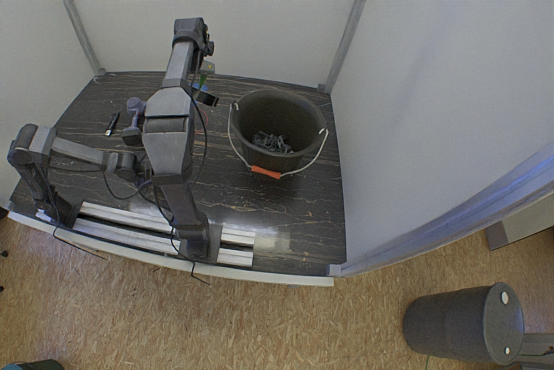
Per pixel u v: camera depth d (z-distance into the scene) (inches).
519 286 58.49
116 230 25.15
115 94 40.37
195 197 30.72
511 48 7.19
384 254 18.20
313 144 26.05
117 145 33.69
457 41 11.45
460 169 11.92
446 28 12.35
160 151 13.41
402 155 19.26
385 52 22.86
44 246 49.58
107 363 38.26
